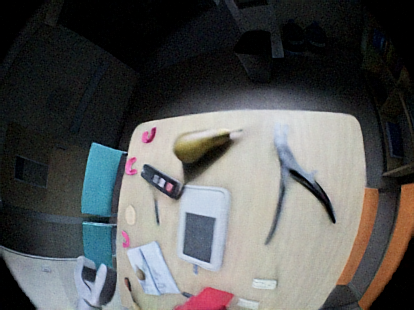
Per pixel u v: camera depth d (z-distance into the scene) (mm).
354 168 160
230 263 245
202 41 1755
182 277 288
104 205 710
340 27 406
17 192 506
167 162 403
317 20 538
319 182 200
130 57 3940
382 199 338
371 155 479
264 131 281
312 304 108
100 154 691
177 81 1726
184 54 1877
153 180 387
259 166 271
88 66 1398
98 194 684
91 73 1489
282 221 221
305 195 210
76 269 156
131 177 486
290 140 248
